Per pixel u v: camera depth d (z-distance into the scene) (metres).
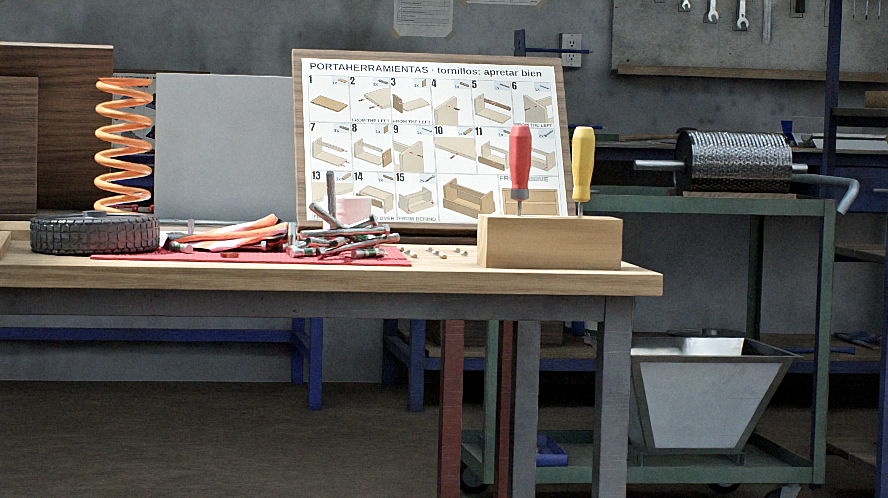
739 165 4.879
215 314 2.730
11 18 7.004
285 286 2.703
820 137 6.851
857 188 4.883
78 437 5.966
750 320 5.420
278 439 6.031
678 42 7.368
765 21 7.410
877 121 5.461
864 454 5.237
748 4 7.400
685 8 7.363
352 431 6.215
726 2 7.386
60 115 3.553
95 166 3.620
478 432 5.315
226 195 3.619
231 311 2.734
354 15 7.197
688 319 7.482
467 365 6.633
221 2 7.117
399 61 3.366
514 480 3.414
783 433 6.431
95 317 7.126
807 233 7.533
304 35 7.173
